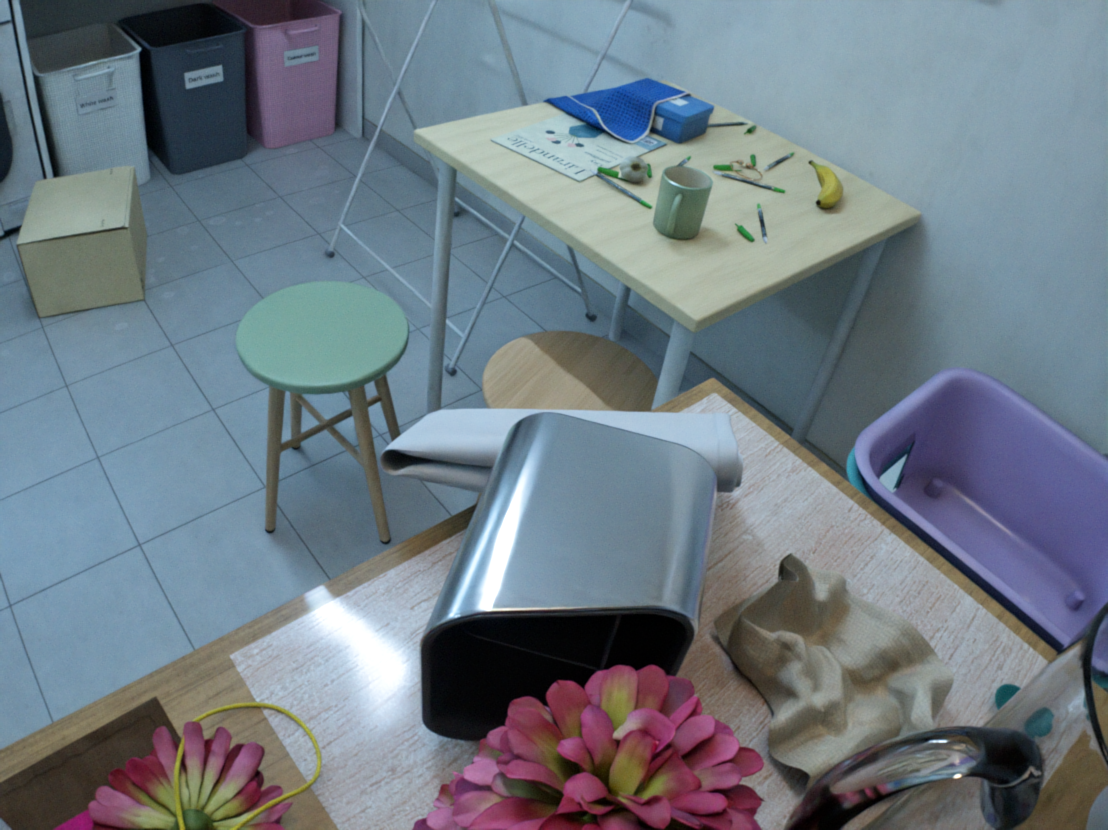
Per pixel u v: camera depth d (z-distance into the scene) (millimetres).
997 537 1159
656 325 2194
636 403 1376
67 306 2043
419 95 2662
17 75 2016
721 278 1161
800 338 1825
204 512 1635
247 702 446
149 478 1679
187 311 2125
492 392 1352
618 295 2149
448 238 1563
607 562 384
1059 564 1110
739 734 470
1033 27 1147
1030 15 1141
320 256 2393
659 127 1520
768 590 478
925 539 922
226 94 2616
